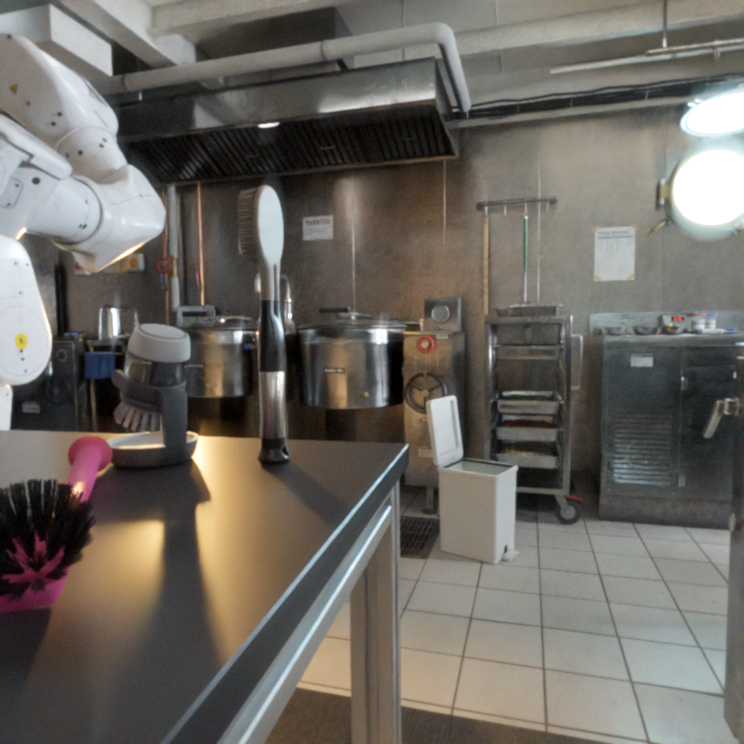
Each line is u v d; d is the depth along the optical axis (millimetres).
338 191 3528
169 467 525
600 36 2569
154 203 806
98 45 2351
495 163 3253
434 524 2623
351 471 502
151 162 3479
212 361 2916
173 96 2709
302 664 316
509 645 1602
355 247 3524
